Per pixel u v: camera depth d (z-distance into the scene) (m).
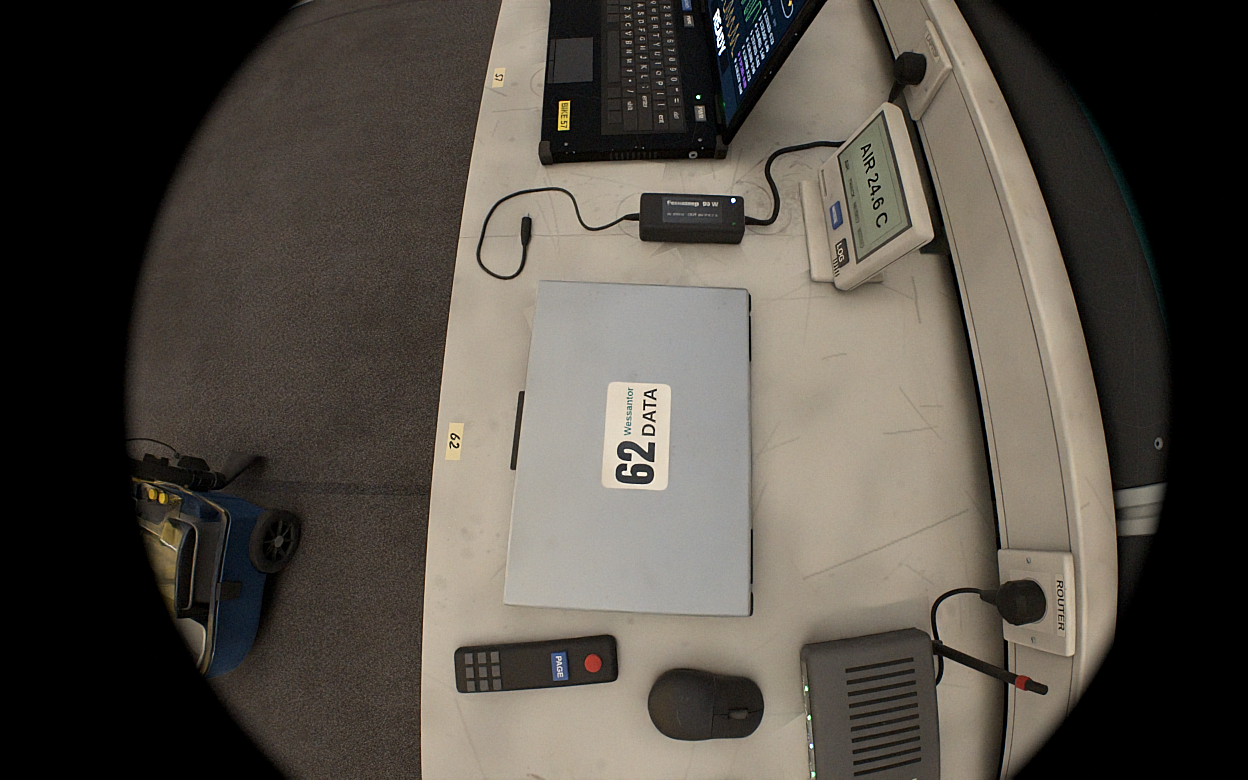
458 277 0.533
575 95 0.570
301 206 1.415
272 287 1.340
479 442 0.485
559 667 0.413
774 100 0.604
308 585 1.126
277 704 1.043
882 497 0.474
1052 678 0.315
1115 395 0.325
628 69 0.580
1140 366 0.298
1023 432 0.378
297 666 1.073
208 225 1.405
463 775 0.403
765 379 0.505
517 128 0.588
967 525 0.466
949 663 0.431
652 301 0.485
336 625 1.103
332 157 1.465
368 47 1.606
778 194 0.557
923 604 0.447
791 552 0.460
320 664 1.077
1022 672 0.354
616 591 0.414
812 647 0.418
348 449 1.218
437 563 0.454
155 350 1.288
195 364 1.276
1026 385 0.375
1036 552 0.346
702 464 0.443
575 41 0.596
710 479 0.440
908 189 0.419
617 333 0.476
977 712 0.418
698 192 0.563
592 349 0.471
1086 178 0.336
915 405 0.499
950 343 0.517
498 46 0.629
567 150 0.548
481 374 0.504
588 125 0.557
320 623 1.103
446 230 1.387
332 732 1.033
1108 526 0.310
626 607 0.411
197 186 1.454
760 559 0.458
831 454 0.485
